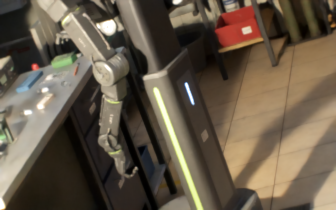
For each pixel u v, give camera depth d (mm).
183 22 6525
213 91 5877
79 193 3905
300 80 5532
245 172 4661
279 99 5377
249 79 5848
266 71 5873
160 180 4539
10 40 6751
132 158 4327
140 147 4631
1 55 6804
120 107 3405
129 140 4297
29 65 6796
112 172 3997
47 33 5855
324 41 6005
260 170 4623
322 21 6229
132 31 3411
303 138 4787
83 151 3784
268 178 4513
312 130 4837
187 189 3590
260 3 6388
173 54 3522
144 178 4354
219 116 5460
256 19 5917
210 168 3598
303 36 6223
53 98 3721
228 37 5910
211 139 3637
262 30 5831
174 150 3539
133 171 3620
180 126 3491
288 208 4168
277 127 5026
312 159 4534
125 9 3385
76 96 3748
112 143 3508
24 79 4140
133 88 4552
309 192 4243
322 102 5122
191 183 3570
